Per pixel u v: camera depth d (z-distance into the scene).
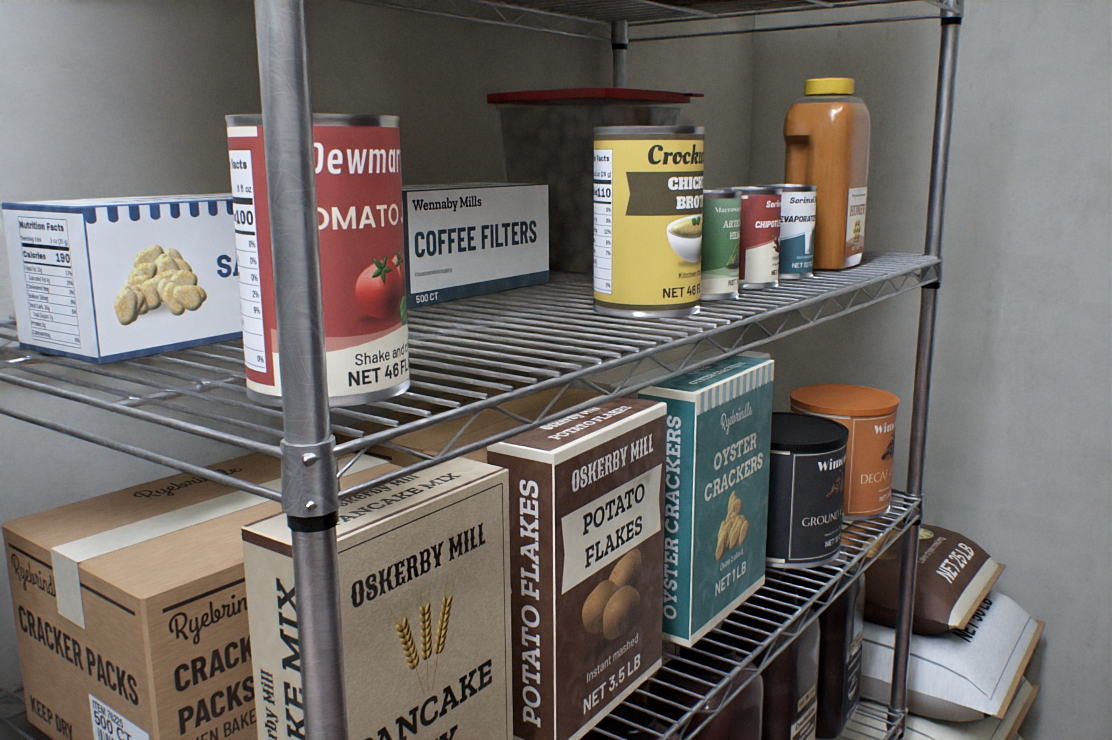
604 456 0.887
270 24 0.486
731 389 1.084
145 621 0.755
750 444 1.146
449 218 1.026
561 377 0.713
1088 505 1.986
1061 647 2.067
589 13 1.711
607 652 0.937
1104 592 1.998
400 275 0.637
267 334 0.607
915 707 1.780
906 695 1.778
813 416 1.376
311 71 1.249
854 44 2.097
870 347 2.195
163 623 0.766
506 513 0.782
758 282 1.126
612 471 0.903
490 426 1.205
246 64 1.172
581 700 0.906
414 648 0.712
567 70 1.681
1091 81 1.850
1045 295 1.964
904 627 1.603
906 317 2.135
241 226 0.605
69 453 1.056
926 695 1.751
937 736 1.762
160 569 0.796
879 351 2.184
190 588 0.781
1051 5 1.867
